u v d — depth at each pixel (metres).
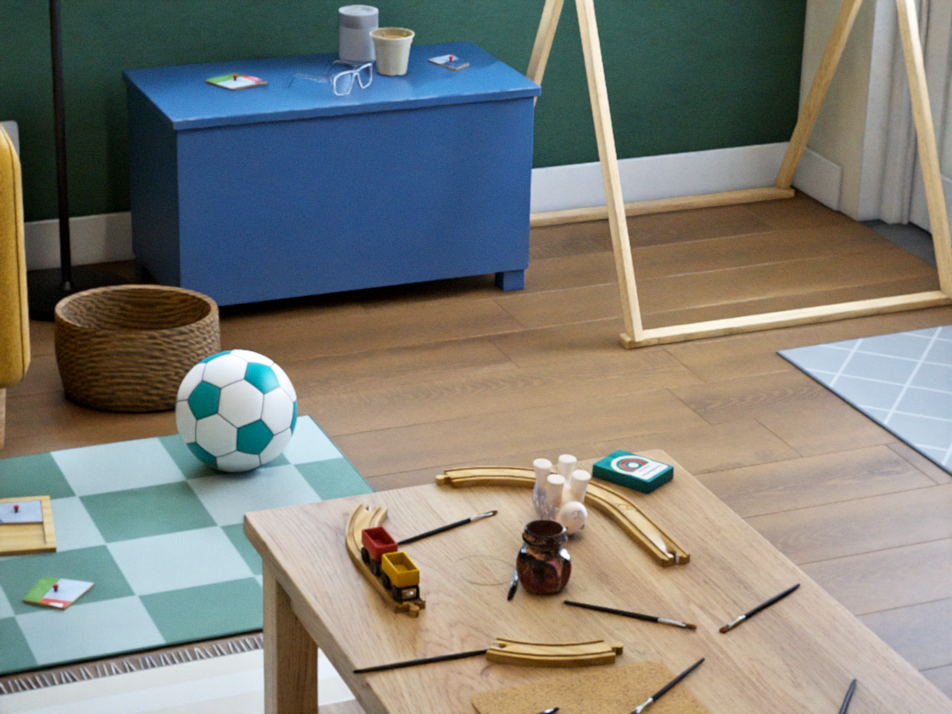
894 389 4.749
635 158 5.770
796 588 3.026
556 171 5.689
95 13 5.129
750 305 5.179
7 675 3.642
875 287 5.301
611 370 4.820
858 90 5.639
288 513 3.190
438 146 5.022
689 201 5.764
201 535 4.081
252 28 5.279
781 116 5.896
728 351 4.930
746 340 4.989
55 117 4.962
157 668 3.661
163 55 5.222
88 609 3.829
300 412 4.589
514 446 4.467
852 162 5.704
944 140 5.538
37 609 3.825
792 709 2.749
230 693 3.597
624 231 4.926
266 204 4.917
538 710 2.728
